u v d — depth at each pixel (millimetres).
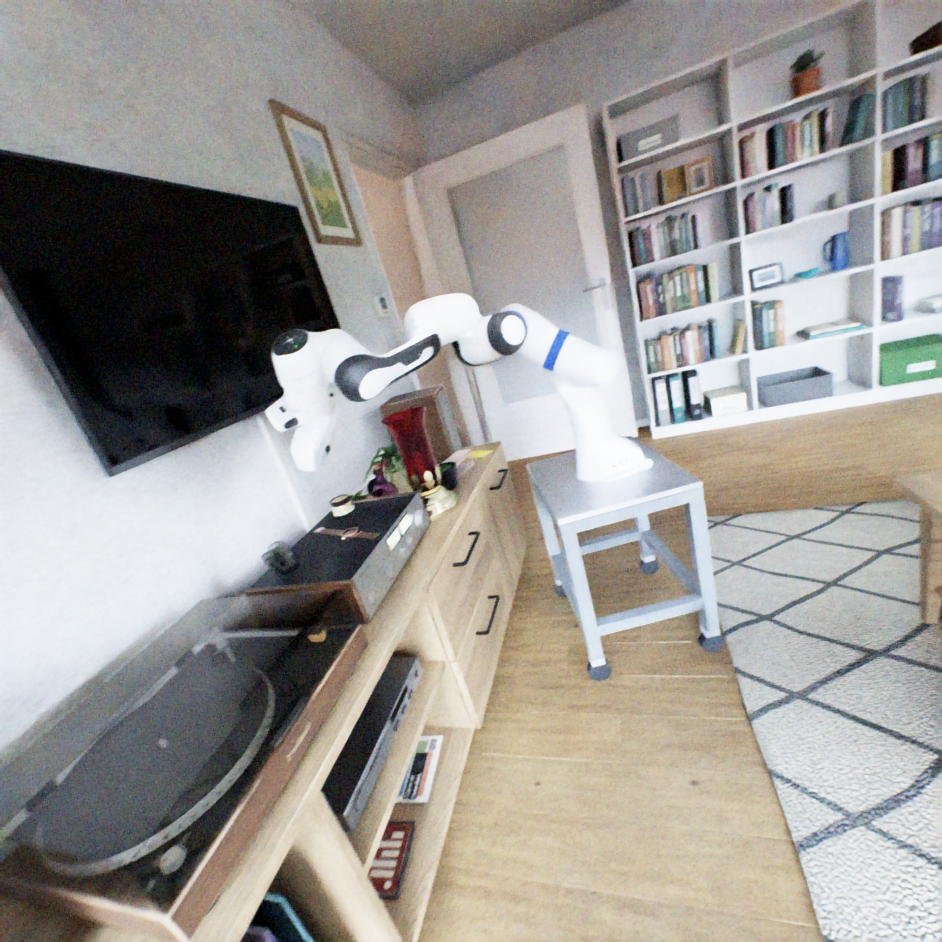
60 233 834
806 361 2932
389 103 2617
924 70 2311
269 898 662
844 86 2238
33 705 743
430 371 3664
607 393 3116
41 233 806
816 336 2644
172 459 1036
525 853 1043
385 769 904
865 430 2410
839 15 2181
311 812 679
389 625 935
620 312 3133
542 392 3219
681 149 2596
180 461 1053
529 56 2728
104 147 1004
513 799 1161
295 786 647
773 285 2679
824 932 798
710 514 2088
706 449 2724
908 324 2722
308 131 1754
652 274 2751
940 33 2085
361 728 943
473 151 2742
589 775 1164
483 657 1323
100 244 899
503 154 2717
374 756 884
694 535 1259
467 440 3813
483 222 2890
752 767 1078
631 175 2798
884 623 1321
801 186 2609
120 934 530
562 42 2663
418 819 1031
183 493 1048
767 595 1538
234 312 1194
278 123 1582
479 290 3048
